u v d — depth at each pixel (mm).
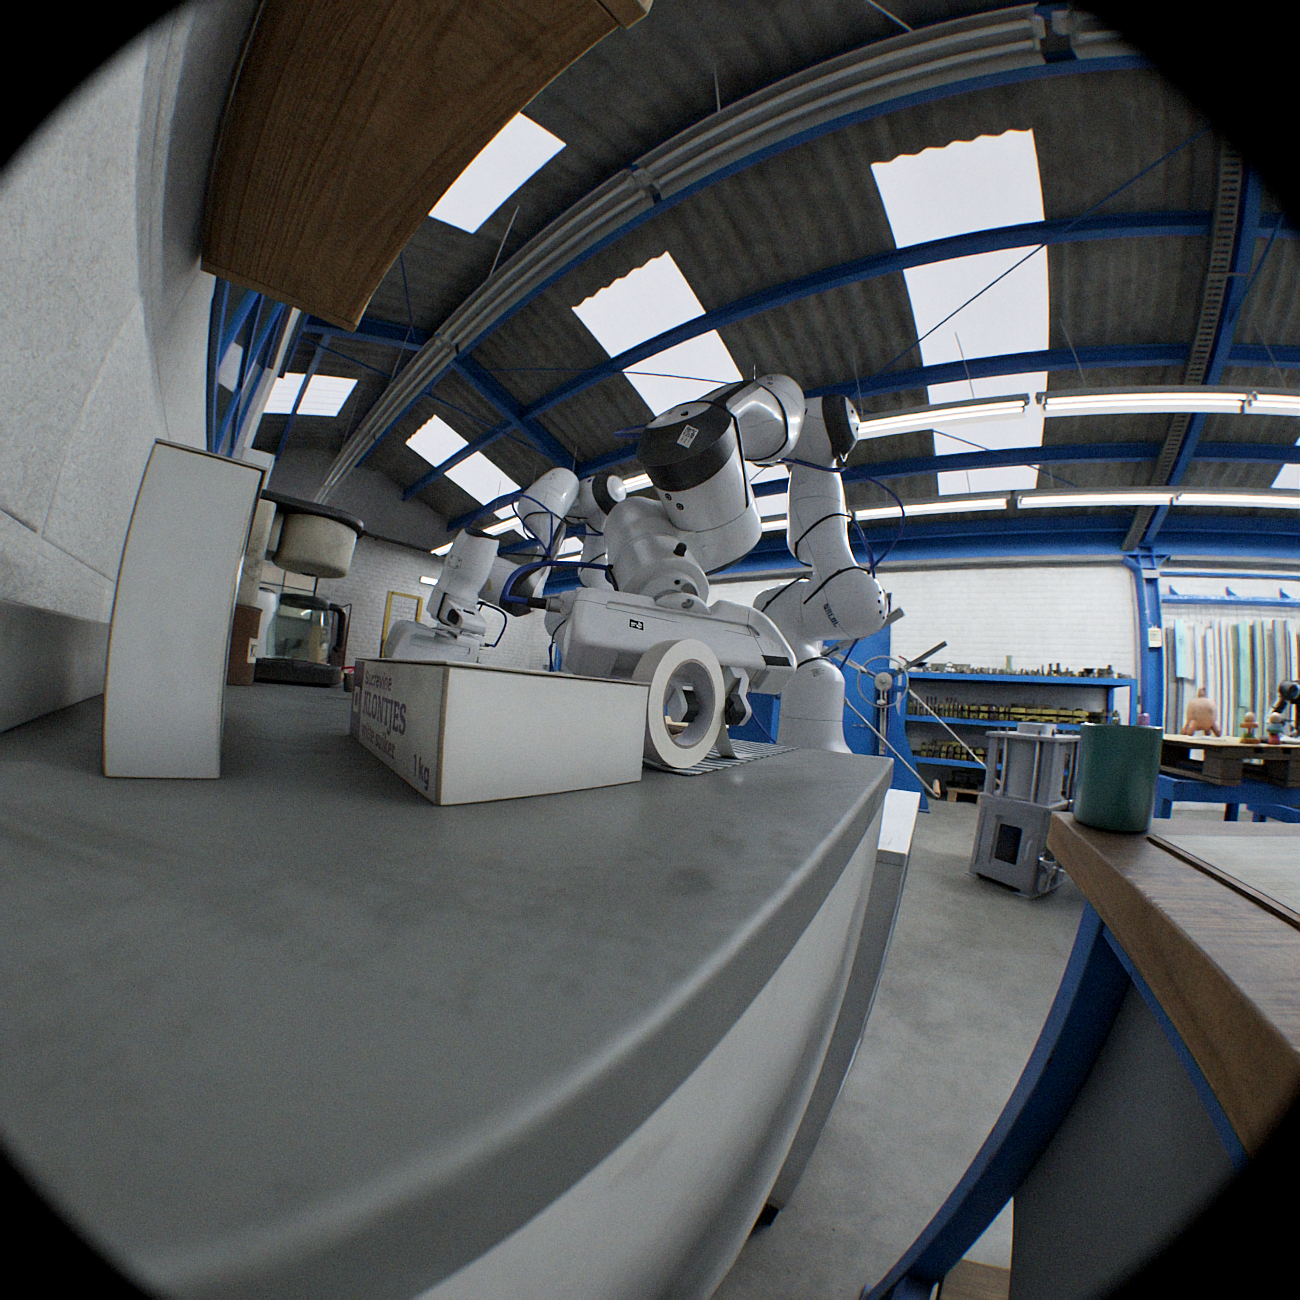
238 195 136
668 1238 71
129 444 210
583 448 4815
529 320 3236
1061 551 3280
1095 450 2308
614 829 143
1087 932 222
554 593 8393
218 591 117
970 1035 748
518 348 3569
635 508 452
